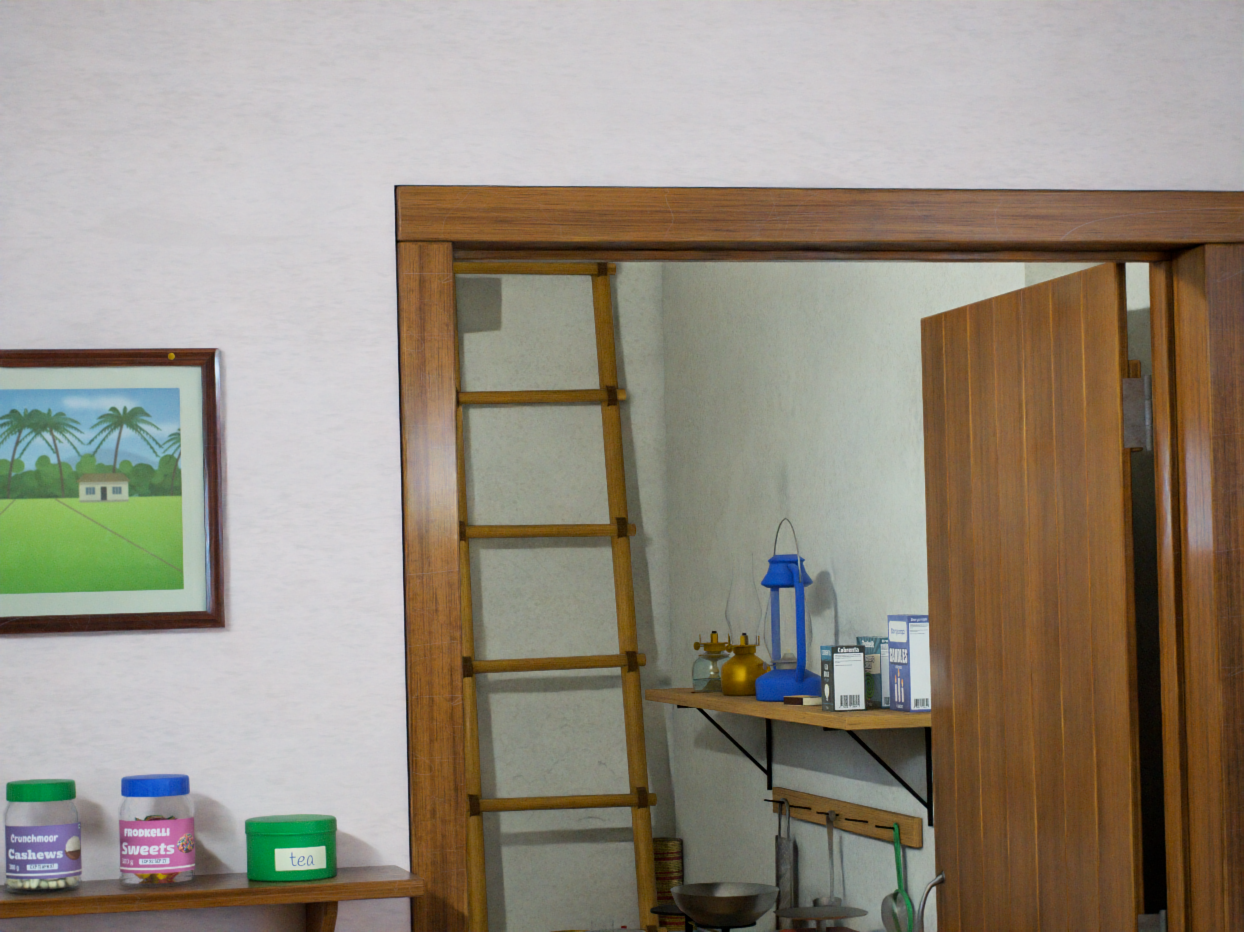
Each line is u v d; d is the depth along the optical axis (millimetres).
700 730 6553
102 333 3492
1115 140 3819
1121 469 3991
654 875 6469
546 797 6440
